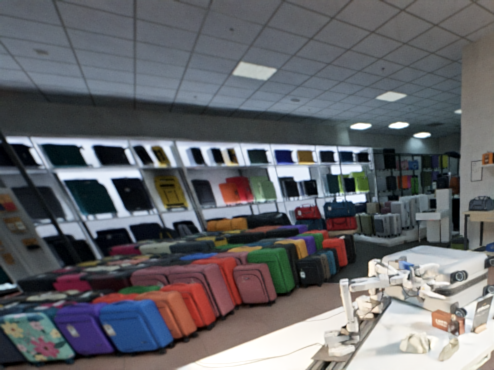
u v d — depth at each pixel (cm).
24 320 234.6
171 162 592.9
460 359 95.0
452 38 391.8
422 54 433.4
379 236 670.5
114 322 240.8
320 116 745.8
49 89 452.2
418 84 563.1
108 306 242.7
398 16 331.0
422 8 319.3
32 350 247.7
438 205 613.5
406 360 96.8
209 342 277.5
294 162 756.4
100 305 248.0
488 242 503.9
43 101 498.6
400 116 813.8
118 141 540.0
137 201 574.7
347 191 888.4
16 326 237.0
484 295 140.3
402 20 339.7
